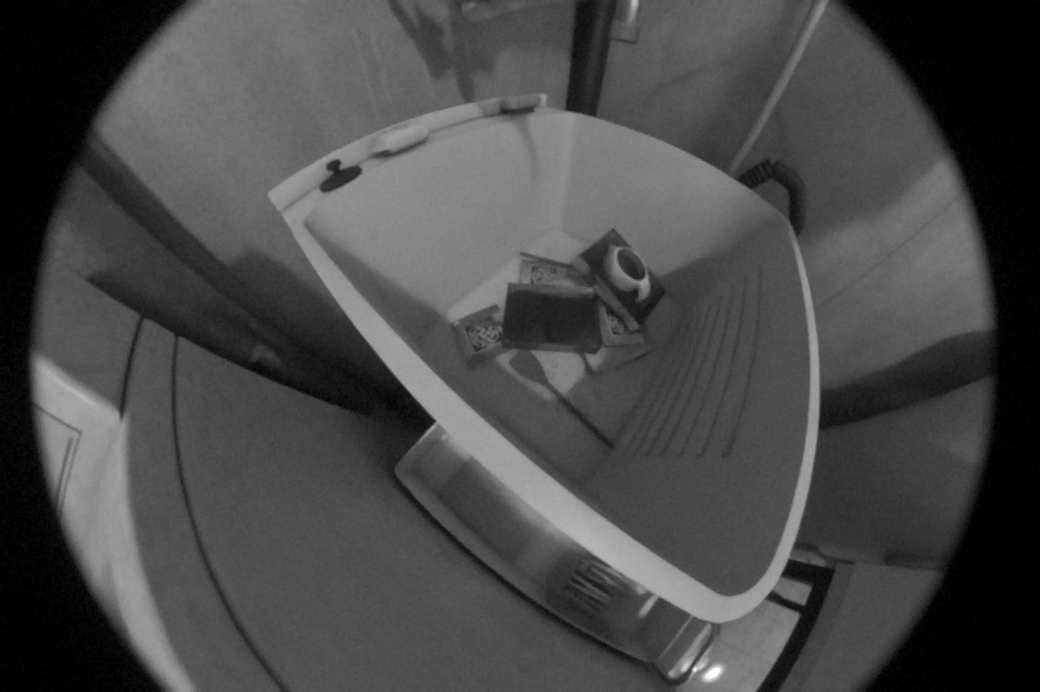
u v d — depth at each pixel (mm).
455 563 185
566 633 161
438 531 222
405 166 227
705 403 217
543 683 81
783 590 468
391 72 167
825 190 196
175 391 60
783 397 116
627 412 396
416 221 296
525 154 354
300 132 150
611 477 298
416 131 211
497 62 240
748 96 192
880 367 231
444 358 440
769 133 217
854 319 268
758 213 246
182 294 101
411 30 131
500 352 435
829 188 186
